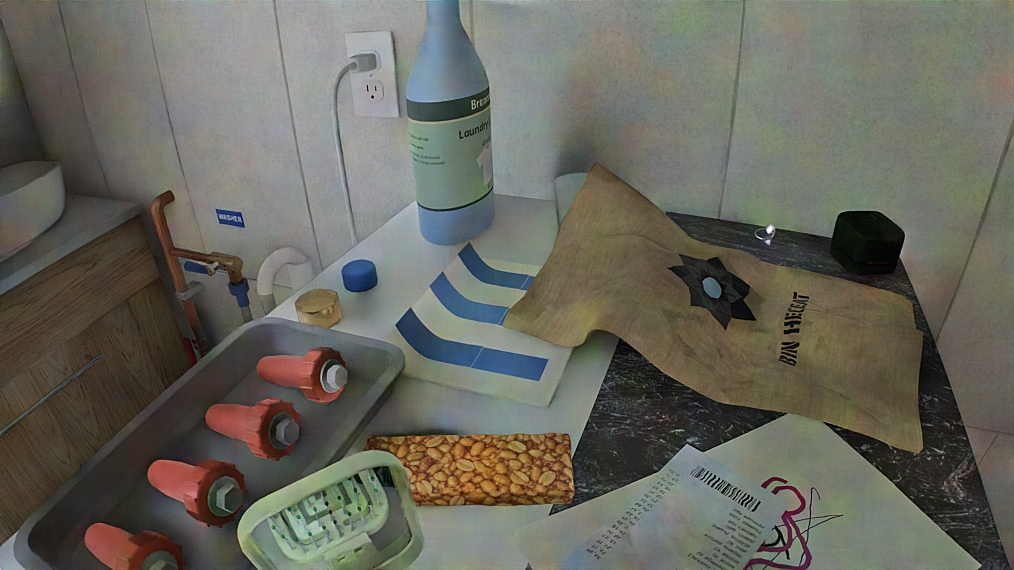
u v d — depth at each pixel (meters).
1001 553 0.231
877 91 0.492
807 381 0.353
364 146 0.775
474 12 0.619
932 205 0.520
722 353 0.386
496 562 0.268
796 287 0.453
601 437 0.334
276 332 0.409
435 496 0.291
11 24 0.963
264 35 0.741
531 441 0.315
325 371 0.354
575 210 0.510
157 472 0.289
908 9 0.440
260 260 0.989
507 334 0.428
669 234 0.493
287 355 0.377
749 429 0.331
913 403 0.334
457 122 0.497
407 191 0.786
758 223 0.617
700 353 0.378
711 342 0.391
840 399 0.333
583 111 0.633
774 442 0.320
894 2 0.443
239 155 0.878
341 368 0.358
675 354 0.370
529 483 0.290
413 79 0.486
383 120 0.741
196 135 0.895
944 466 0.286
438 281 0.454
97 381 1.016
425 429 0.350
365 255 0.553
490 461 0.305
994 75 0.431
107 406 1.045
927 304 0.573
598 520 0.283
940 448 0.299
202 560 0.262
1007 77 0.426
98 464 0.286
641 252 0.445
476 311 0.455
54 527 0.255
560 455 0.305
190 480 0.266
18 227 0.832
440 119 0.490
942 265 0.545
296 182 0.859
